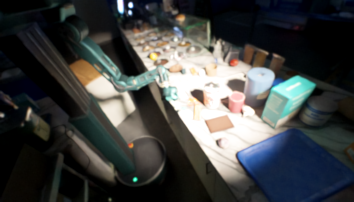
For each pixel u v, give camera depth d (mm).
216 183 868
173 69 1272
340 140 682
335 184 562
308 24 3379
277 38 3504
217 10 5562
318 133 719
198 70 1289
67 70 813
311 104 701
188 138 1105
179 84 1179
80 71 1923
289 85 674
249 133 772
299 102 690
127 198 1463
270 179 603
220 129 803
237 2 5526
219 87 843
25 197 638
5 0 503
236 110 867
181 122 1105
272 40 3469
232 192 593
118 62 3832
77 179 1018
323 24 3606
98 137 982
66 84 758
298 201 542
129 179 1347
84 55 724
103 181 1427
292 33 3572
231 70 1217
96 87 1772
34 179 710
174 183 1499
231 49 1281
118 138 1243
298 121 781
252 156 680
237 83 1076
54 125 1040
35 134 820
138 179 1335
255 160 666
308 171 606
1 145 755
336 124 741
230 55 1271
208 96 870
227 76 1159
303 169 614
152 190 1482
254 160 666
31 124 808
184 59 1476
